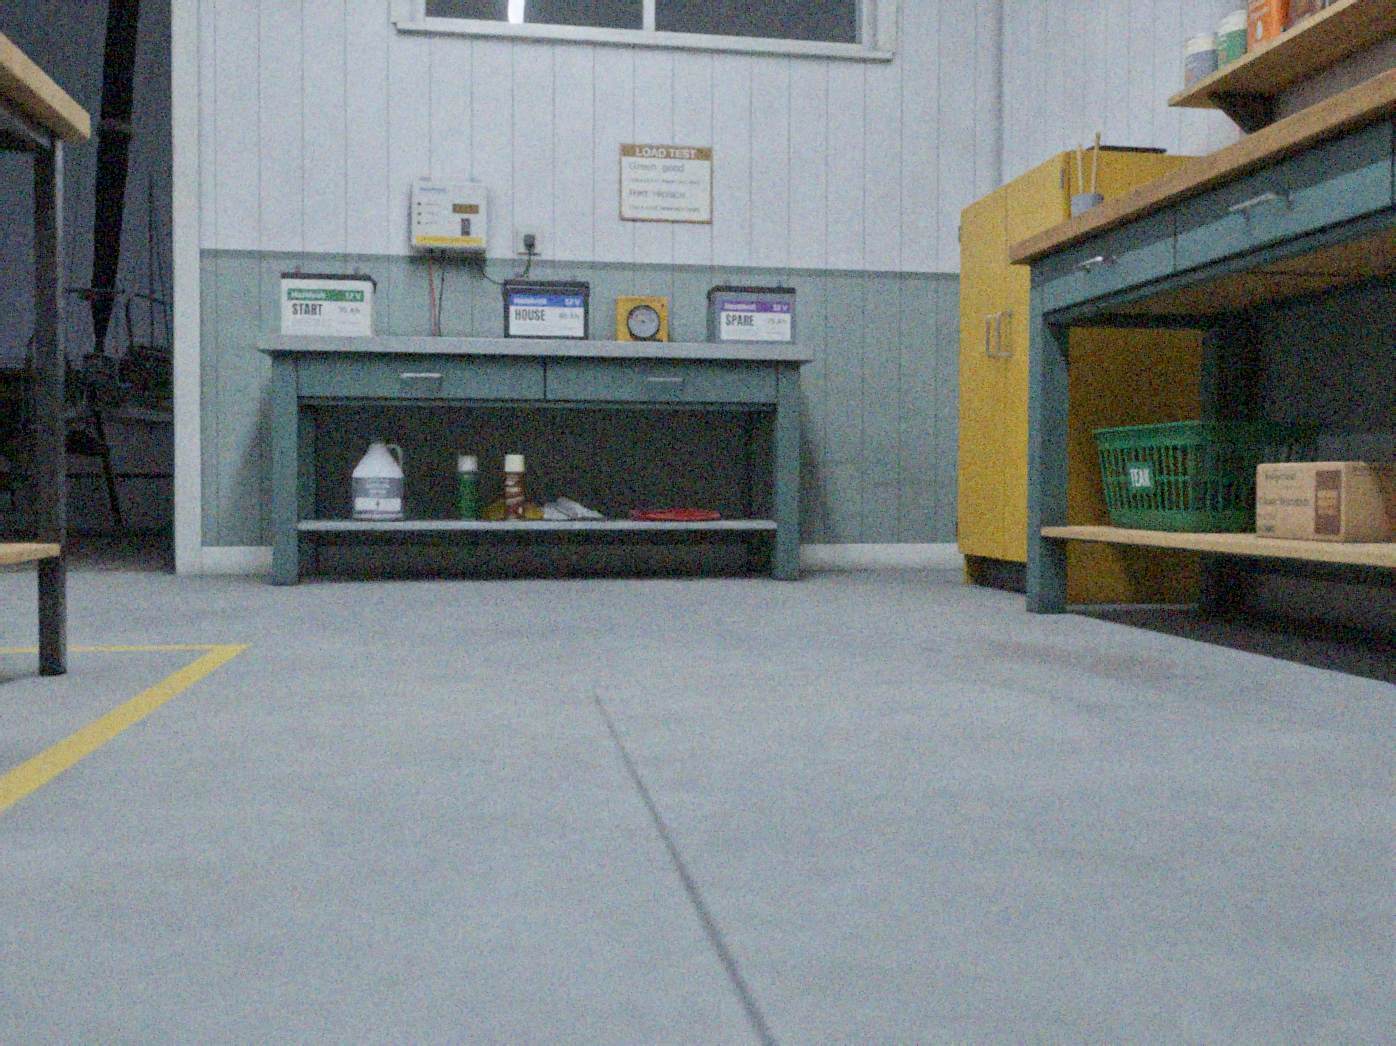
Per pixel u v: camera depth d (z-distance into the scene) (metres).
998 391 3.447
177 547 4.005
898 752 1.364
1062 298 2.742
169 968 0.749
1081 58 3.826
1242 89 2.847
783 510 3.836
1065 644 2.308
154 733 1.455
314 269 4.062
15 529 6.798
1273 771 1.279
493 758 1.328
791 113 4.308
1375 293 2.558
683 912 0.850
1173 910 0.857
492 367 3.681
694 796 1.168
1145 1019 0.681
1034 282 2.883
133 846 1.001
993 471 3.481
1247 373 2.990
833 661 2.073
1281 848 1.005
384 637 2.381
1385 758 1.342
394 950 0.779
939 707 1.644
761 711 1.610
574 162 4.191
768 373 3.818
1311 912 0.854
